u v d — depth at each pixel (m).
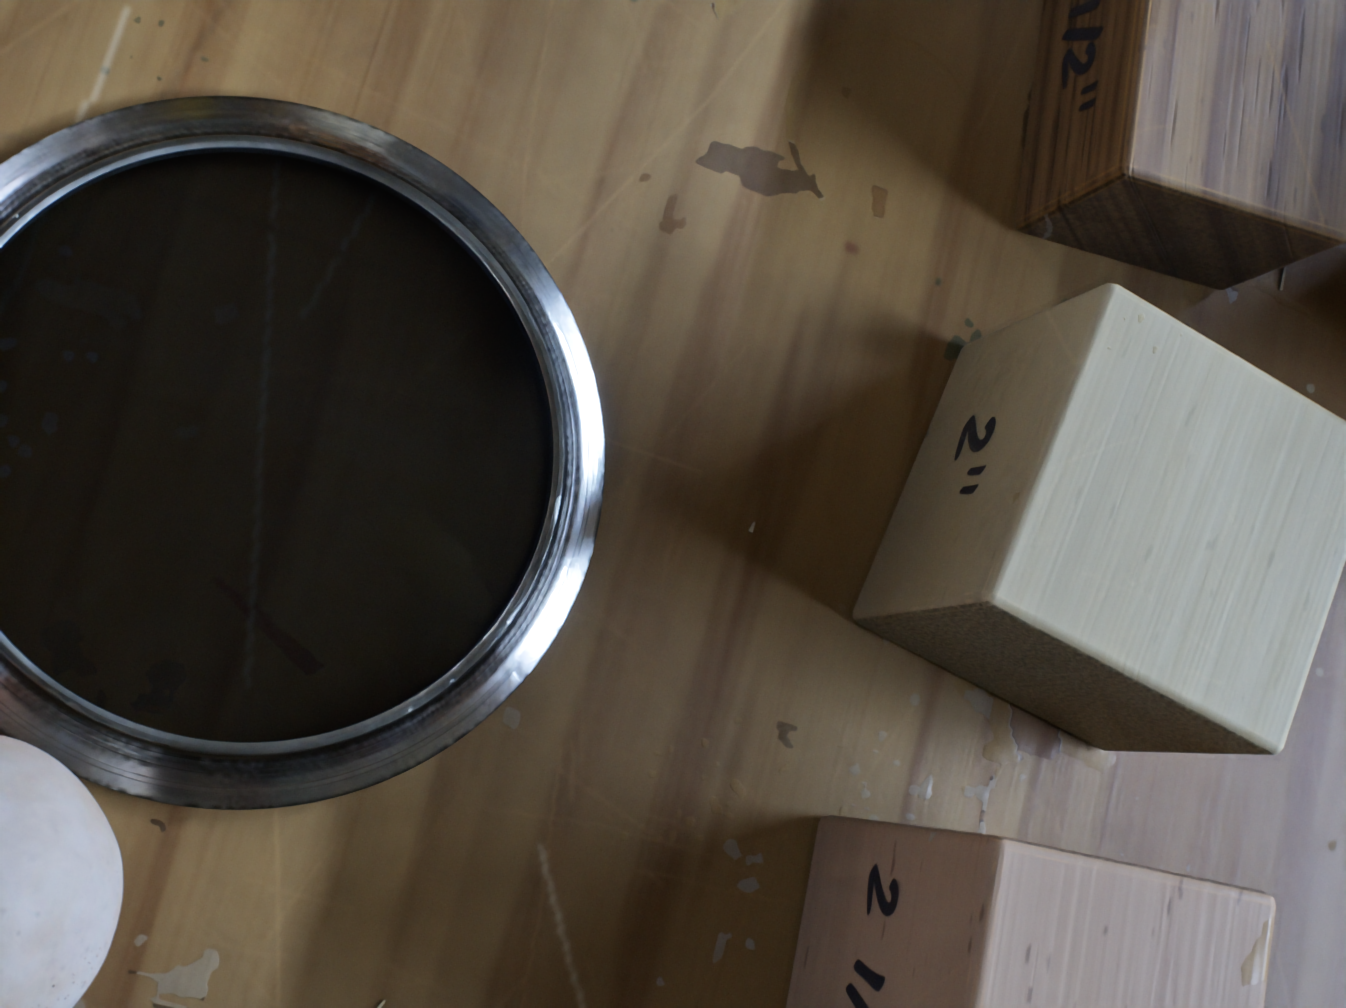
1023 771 0.312
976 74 0.328
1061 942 0.239
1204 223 0.306
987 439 0.284
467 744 0.279
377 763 0.270
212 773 0.260
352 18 0.289
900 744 0.305
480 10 0.296
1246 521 0.274
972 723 0.310
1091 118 0.304
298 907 0.267
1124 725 0.292
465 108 0.293
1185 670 0.267
